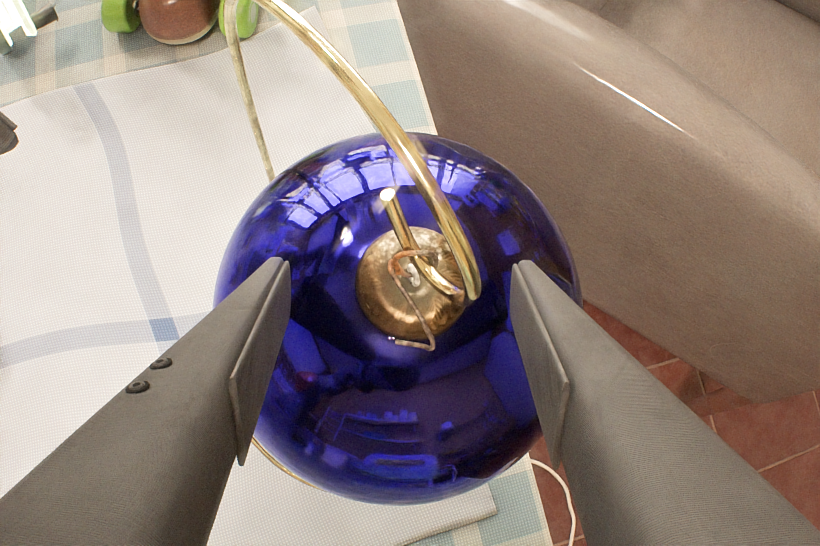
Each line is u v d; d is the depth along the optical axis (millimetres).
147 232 370
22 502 70
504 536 342
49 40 400
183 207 376
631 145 644
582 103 636
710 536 68
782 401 1295
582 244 849
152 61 401
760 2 978
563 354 113
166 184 379
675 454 83
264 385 125
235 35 162
